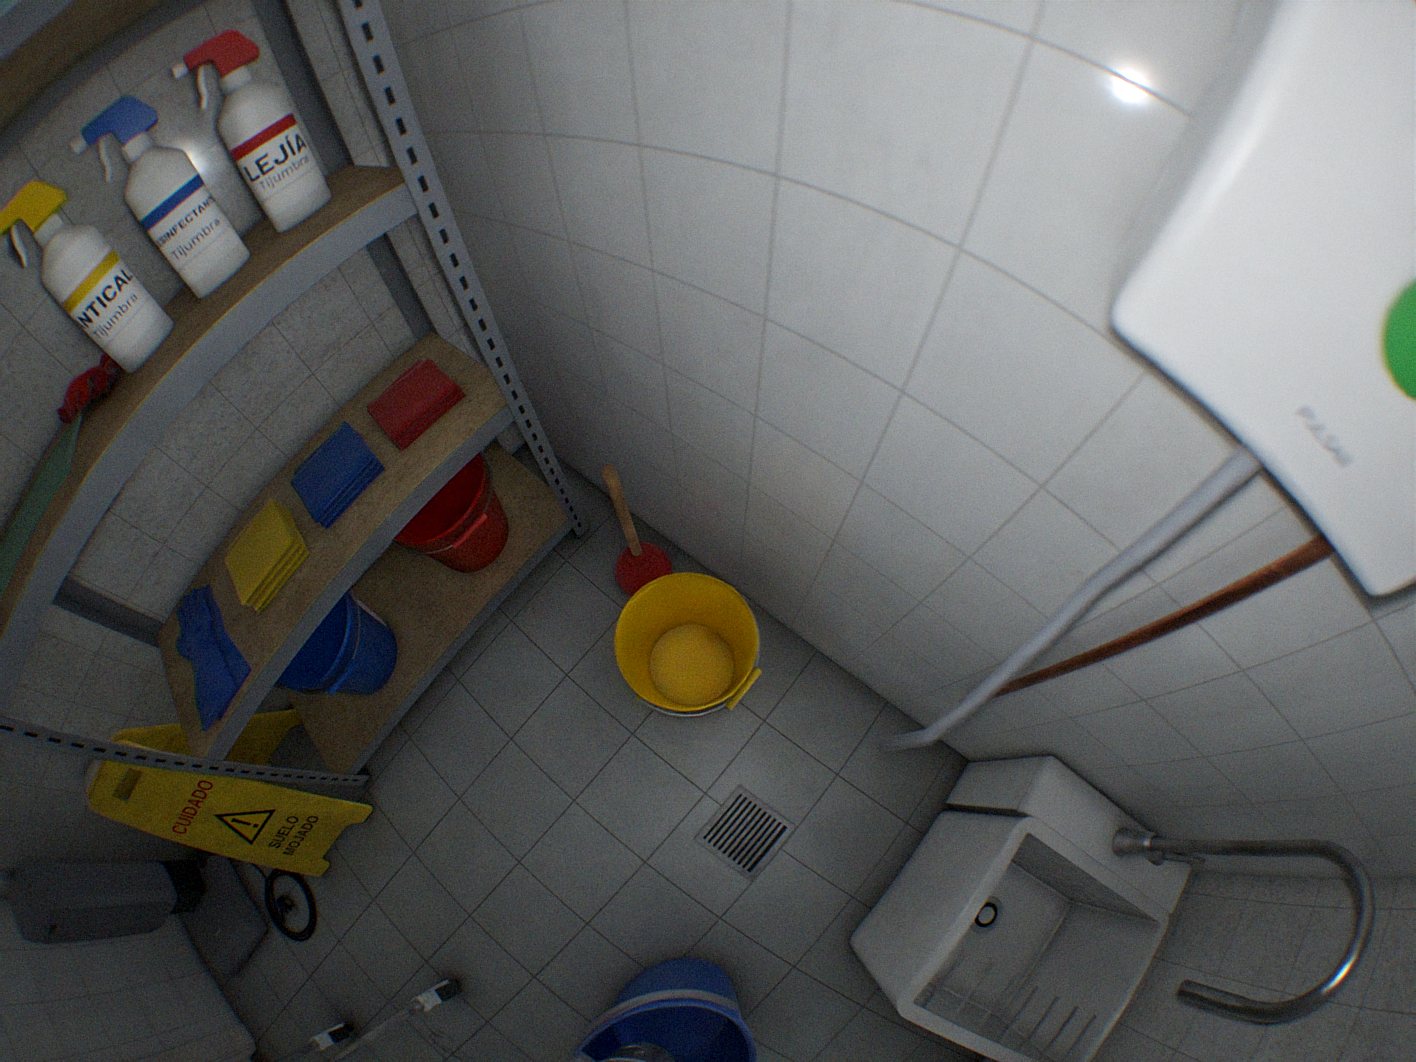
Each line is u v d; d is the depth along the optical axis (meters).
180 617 0.535
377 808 0.878
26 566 0.160
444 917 0.783
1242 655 0.265
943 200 0.229
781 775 0.941
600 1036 0.622
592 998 0.726
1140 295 0.122
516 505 1.093
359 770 0.861
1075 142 0.145
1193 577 0.274
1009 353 0.284
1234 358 0.104
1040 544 0.394
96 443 0.219
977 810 0.786
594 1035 0.509
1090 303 0.212
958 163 0.202
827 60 0.188
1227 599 0.232
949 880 0.652
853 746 0.963
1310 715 0.216
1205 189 0.074
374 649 0.838
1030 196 0.189
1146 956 0.456
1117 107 0.114
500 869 0.844
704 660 1.043
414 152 0.326
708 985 0.641
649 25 0.213
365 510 0.634
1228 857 0.425
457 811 0.892
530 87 0.313
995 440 0.352
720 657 1.045
